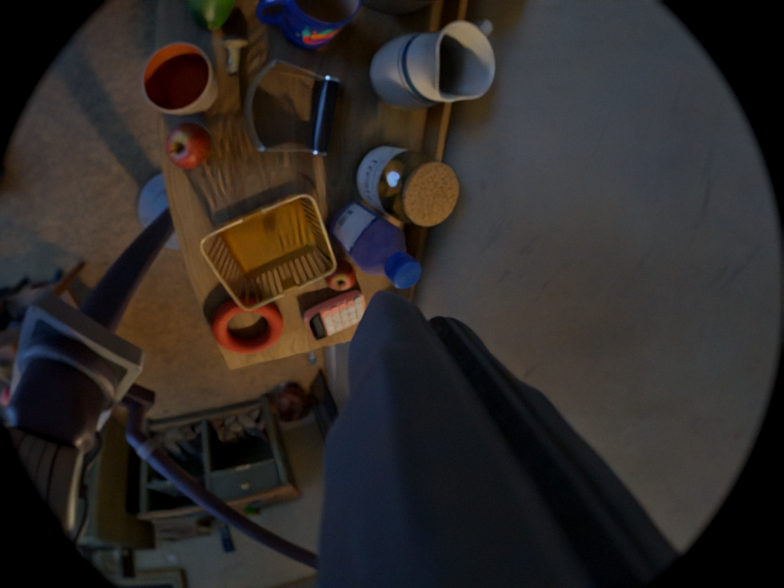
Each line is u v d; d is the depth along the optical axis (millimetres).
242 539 1059
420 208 304
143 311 950
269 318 435
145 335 1013
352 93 306
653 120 124
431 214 318
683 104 91
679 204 129
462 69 241
